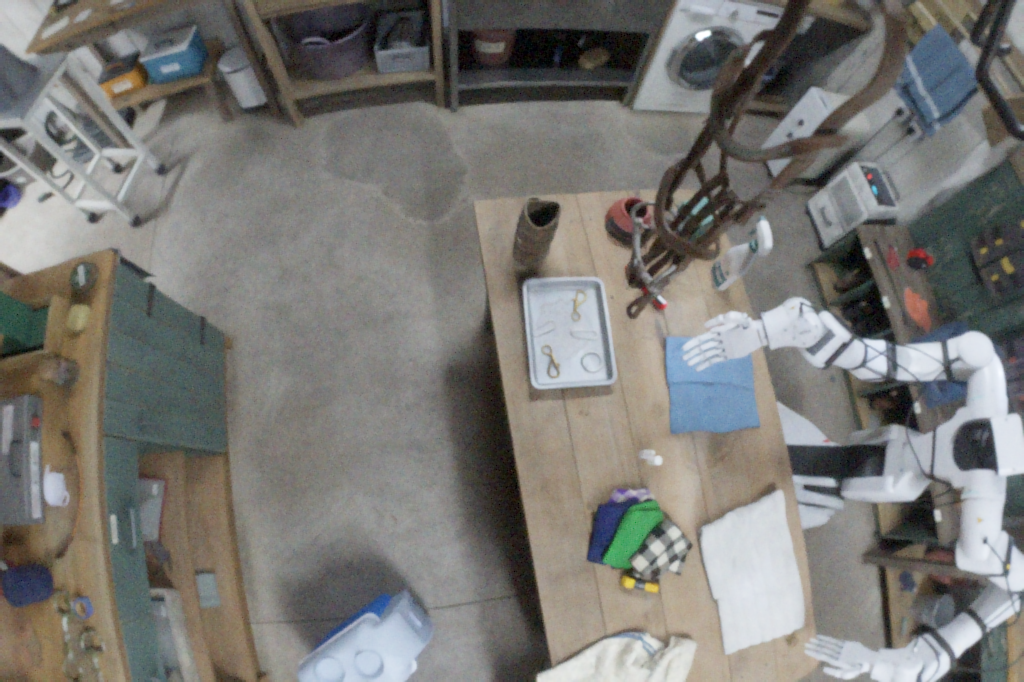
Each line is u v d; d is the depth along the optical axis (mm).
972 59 1226
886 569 1679
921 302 1696
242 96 2013
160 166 1935
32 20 1252
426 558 1671
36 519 747
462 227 2062
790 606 982
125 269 1064
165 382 1241
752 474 1080
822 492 1459
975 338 775
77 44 1225
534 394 1076
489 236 1174
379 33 1974
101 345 940
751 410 1120
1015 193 1215
